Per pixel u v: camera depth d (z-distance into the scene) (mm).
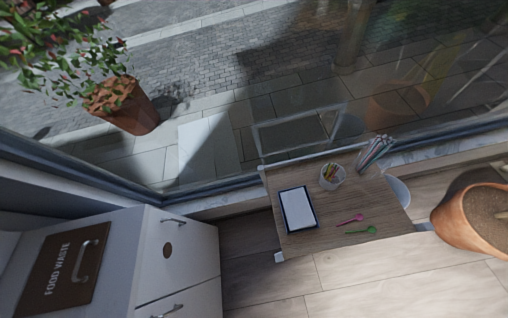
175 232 822
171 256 755
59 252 613
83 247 566
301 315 1102
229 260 1319
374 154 507
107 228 630
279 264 1255
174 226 825
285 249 551
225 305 1189
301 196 580
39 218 770
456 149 1017
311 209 591
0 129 490
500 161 1351
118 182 823
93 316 511
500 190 998
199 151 1874
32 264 608
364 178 620
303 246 547
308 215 547
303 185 601
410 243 1194
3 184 539
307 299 1136
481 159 1368
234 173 1671
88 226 645
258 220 1429
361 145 654
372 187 601
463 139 1039
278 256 510
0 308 563
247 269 1272
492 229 918
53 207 739
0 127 524
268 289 1194
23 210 713
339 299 1111
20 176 542
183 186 1691
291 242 558
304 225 534
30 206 694
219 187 1086
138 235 609
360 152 671
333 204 594
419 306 1038
